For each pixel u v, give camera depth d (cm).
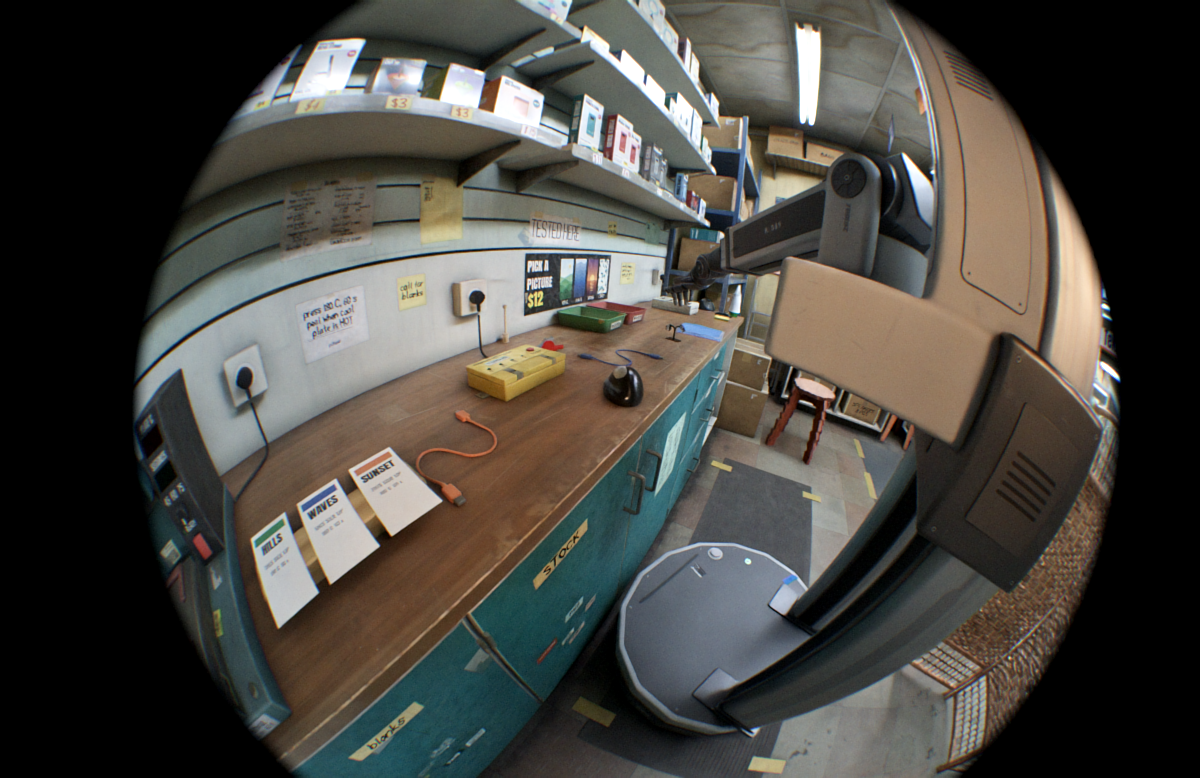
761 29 53.2
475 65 33.2
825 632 29.7
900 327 15.4
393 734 12.4
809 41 43.5
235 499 17.3
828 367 20.7
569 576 44.8
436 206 50.4
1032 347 6.7
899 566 21.2
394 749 11.6
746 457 181.6
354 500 24.9
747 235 49.1
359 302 44.2
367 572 20.9
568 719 56.8
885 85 50.3
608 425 50.8
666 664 57.5
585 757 46.1
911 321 14.6
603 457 43.3
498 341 85.1
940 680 37.3
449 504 31.7
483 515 31.3
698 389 90.8
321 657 10.9
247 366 22.4
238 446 23.2
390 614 18.2
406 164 38.3
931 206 17.9
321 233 29.8
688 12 52.8
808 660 28.1
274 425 31.7
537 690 48.2
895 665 17.2
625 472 53.7
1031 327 6.5
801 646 34.5
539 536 32.3
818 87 81.8
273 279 24.0
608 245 118.3
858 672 21.1
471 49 27.2
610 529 56.5
